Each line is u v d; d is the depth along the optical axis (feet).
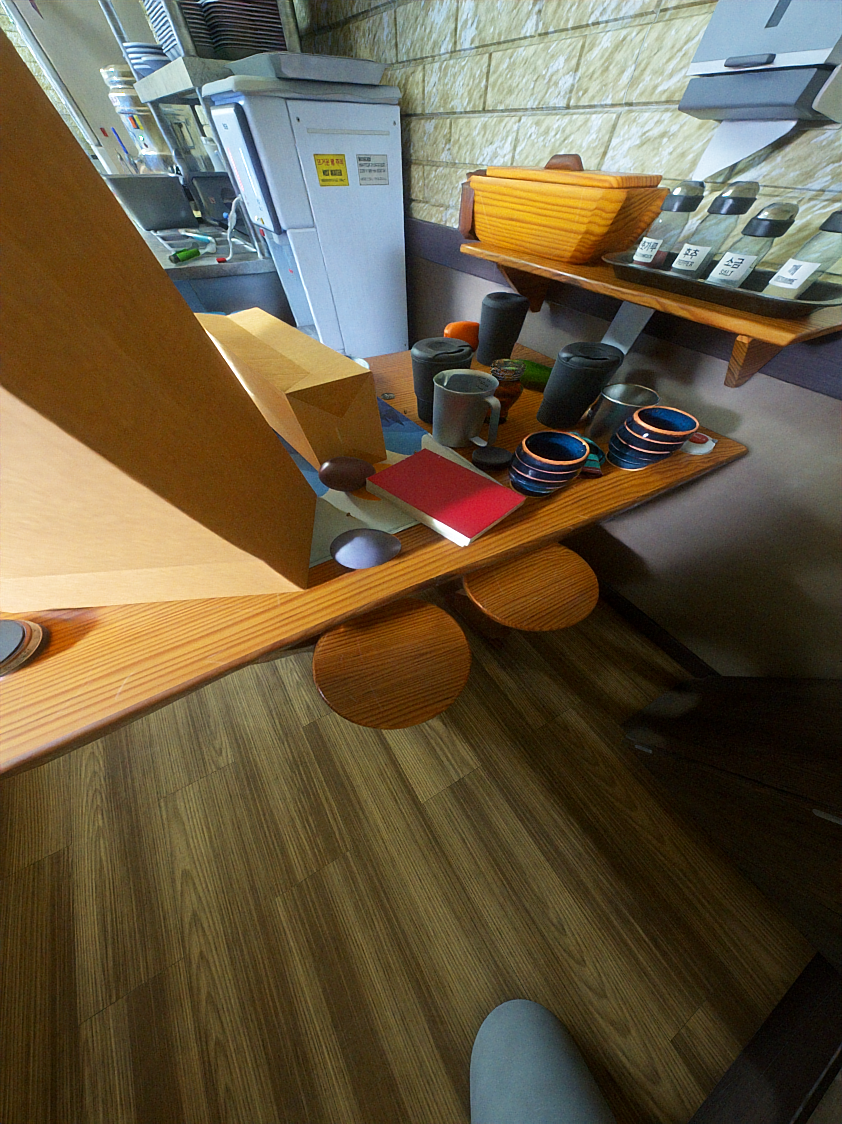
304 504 1.157
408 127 2.254
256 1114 1.629
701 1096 1.676
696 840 2.294
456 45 1.752
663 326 1.653
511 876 2.169
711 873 2.191
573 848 2.260
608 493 1.381
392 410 1.762
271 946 1.967
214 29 2.187
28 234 0.383
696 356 1.658
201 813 2.349
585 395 1.456
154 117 3.536
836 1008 1.743
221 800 2.396
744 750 1.731
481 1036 1.746
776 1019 1.807
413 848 2.248
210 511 0.609
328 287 2.803
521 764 2.561
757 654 2.353
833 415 1.386
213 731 2.673
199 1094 1.661
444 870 2.183
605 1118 1.375
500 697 2.867
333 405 1.076
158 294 0.558
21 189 0.376
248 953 1.949
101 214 0.462
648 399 1.438
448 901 2.094
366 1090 1.674
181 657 0.923
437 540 1.206
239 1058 1.727
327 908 2.068
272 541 0.855
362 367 1.059
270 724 2.711
